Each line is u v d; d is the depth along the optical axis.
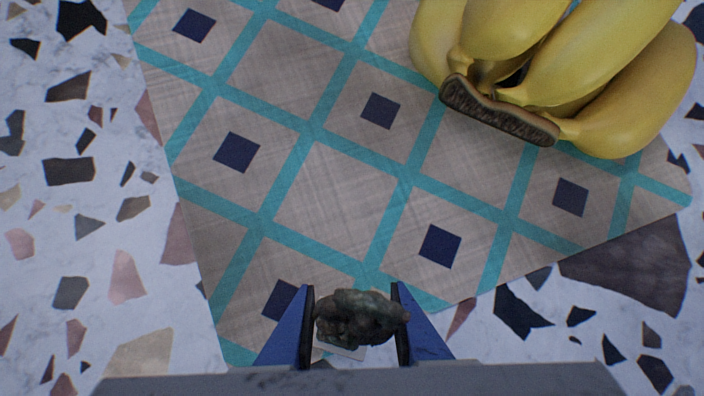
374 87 0.247
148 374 0.190
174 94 0.230
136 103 0.228
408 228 0.222
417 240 0.221
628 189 0.246
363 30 0.258
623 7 0.193
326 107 0.239
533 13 0.185
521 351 0.213
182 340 0.195
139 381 0.084
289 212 0.217
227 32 0.246
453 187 0.233
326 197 0.222
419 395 0.080
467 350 0.210
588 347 0.218
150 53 0.236
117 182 0.214
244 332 0.197
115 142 0.220
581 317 0.222
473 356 0.209
